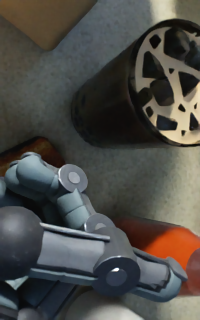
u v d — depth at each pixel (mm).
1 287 120
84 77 334
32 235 115
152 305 358
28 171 159
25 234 113
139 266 126
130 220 308
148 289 133
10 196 187
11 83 300
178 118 228
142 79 215
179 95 230
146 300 355
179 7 395
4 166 281
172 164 379
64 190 163
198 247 234
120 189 346
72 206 161
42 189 164
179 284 137
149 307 356
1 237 111
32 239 115
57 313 136
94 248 125
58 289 135
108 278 125
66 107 323
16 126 300
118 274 125
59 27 268
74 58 330
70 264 122
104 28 347
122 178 348
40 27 284
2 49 298
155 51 222
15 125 300
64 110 322
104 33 347
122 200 347
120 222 313
